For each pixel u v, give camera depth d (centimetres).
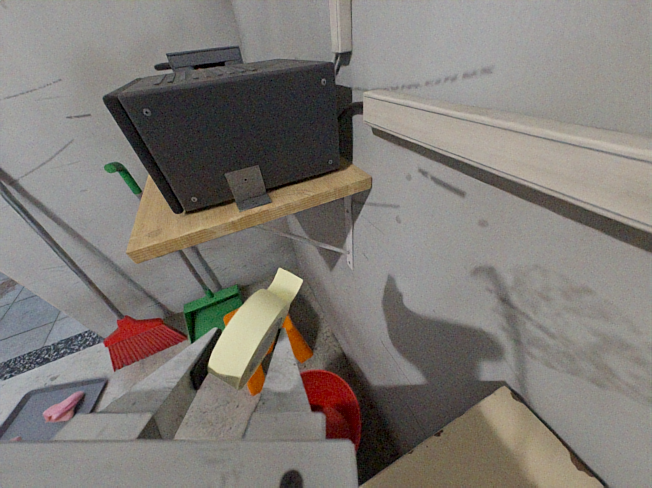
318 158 30.8
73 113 67.4
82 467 6.3
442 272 25.9
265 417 8.8
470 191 19.4
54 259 86.2
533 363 19.7
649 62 9.9
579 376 16.7
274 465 6.3
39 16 56.2
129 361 103.3
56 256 85.9
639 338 13.1
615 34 10.4
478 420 20.3
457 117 16.0
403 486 17.7
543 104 13.3
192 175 25.7
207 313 121.6
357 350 76.8
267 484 6.0
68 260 80.3
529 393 21.1
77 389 99.2
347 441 6.9
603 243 13.1
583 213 13.4
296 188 31.3
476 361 26.0
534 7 12.3
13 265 82.1
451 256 23.9
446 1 16.0
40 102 63.7
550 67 12.6
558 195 12.5
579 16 11.1
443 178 21.4
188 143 23.9
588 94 11.7
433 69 18.6
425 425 46.1
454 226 22.1
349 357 93.9
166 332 105.4
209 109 23.0
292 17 37.0
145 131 21.9
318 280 96.7
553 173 12.3
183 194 26.4
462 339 26.8
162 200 32.1
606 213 11.1
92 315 104.8
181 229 26.4
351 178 32.0
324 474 6.2
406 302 35.7
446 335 29.4
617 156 10.2
